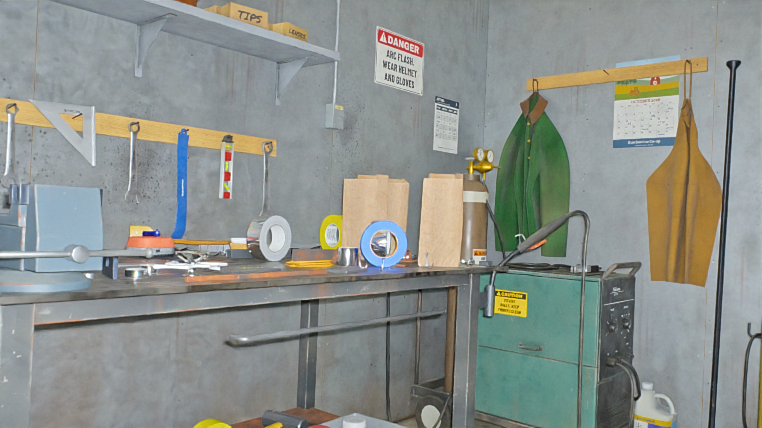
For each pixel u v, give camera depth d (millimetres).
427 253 1875
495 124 3596
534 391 2625
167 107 2151
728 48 2826
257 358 2467
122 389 2058
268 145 2455
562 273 2583
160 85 2130
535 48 3447
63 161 1901
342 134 2784
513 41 3537
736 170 2789
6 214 1038
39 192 951
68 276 1032
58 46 1881
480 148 3005
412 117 3150
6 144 1783
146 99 2094
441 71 3321
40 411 1871
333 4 2722
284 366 2570
